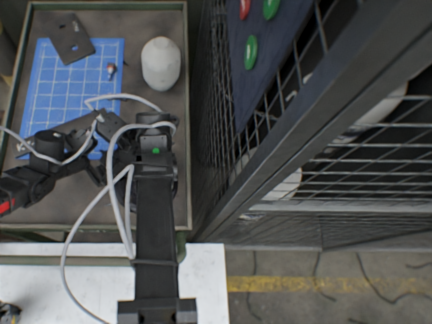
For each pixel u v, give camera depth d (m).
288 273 1.535
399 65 0.213
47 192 0.602
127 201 0.385
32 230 0.787
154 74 0.832
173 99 0.908
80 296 0.714
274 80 1.020
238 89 0.508
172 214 0.389
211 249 0.748
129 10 1.028
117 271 0.732
